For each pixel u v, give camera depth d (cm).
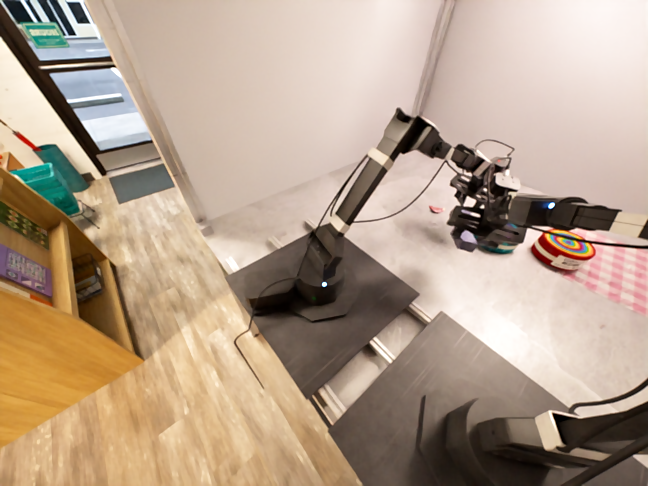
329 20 72.9
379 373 50.0
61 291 113.0
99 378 120.6
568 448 21.9
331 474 102.9
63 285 115.5
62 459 105.0
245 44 62.6
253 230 81.8
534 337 56.1
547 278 68.8
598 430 19.0
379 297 60.3
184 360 135.3
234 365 133.8
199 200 78.7
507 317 59.7
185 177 68.1
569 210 28.1
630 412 16.9
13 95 206.6
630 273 70.5
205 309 158.4
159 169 293.5
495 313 60.5
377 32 85.9
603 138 82.8
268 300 55.3
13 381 94.3
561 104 86.8
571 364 51.9
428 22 98.6
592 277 69.2
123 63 48.1
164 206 239.7
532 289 66.0
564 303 62.9
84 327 100.6
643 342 55.7
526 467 32.0
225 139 73.0
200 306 159.9
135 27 49.0
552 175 97.6
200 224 78.0
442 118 119.9
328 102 89.4
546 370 51.0
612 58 74.2
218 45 59.2
